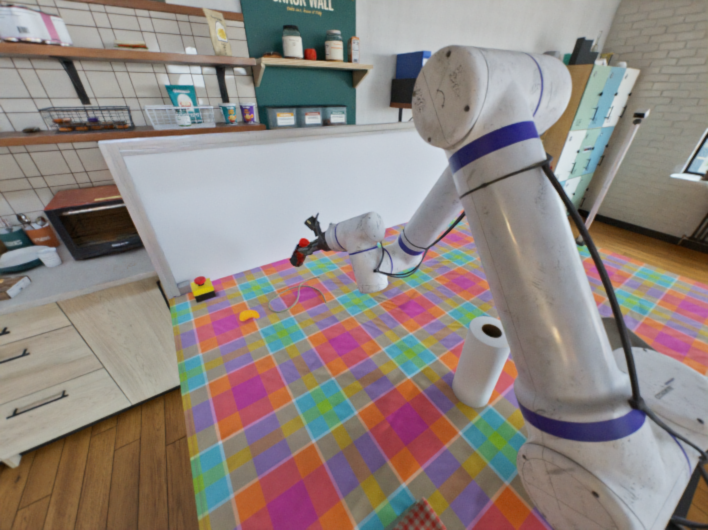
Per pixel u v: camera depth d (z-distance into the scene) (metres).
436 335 0.916
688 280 1.199
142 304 1.329
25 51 1.025
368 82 2.057
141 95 1.428
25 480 1.320
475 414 0.694
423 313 1.005
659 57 3.136
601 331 0.380
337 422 0.674
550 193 0.378
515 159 0.375
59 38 1.124
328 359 0.830
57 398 1.274
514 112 0.376
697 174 3.189
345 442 0.636
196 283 1.027
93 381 1.365
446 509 0.536
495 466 0.598
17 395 1.217
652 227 3.571
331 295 1.088
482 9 2.306
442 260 1.320
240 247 1.171
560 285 0.371
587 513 0.365
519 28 2.615
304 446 0.628
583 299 0.374
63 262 1.310
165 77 1.446
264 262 1.266
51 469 1.358
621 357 0.501
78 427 1.427
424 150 1.522
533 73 0.404
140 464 1.380
